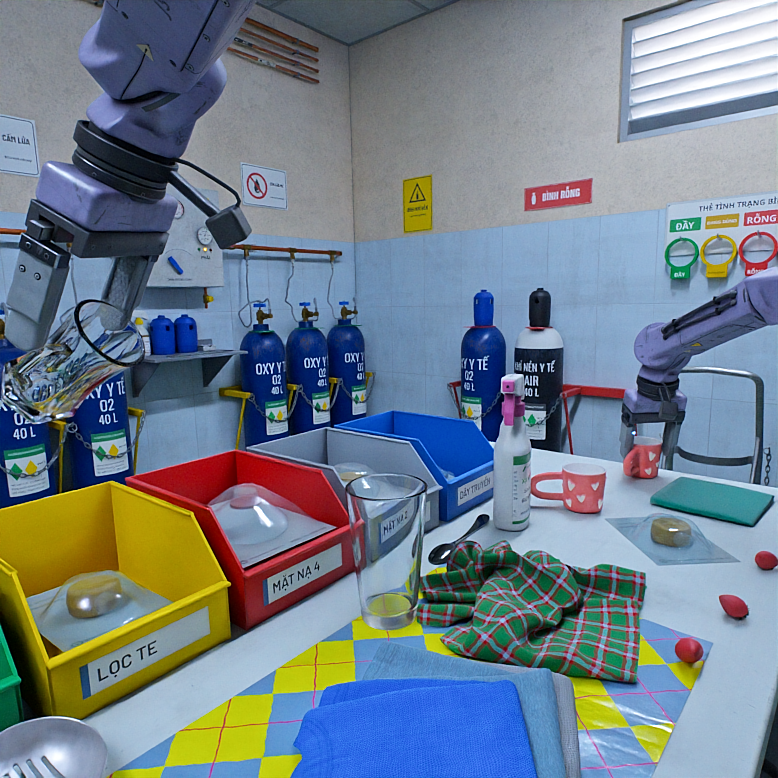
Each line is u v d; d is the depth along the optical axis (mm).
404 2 2919
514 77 2781
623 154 2513
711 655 552
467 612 607
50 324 419
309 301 3351
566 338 2793
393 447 913
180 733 465
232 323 2962
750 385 2324
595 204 2618
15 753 425
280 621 626
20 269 397
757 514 876
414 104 3169
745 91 2265
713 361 2398
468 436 1044
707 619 613
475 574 669
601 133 2559
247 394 2798
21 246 391
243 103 2898
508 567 671
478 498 964
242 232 422
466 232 3068
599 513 915
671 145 2388
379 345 3577
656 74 2438
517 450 828
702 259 2334
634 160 2488
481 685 456
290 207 3184
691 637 580
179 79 346
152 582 687
